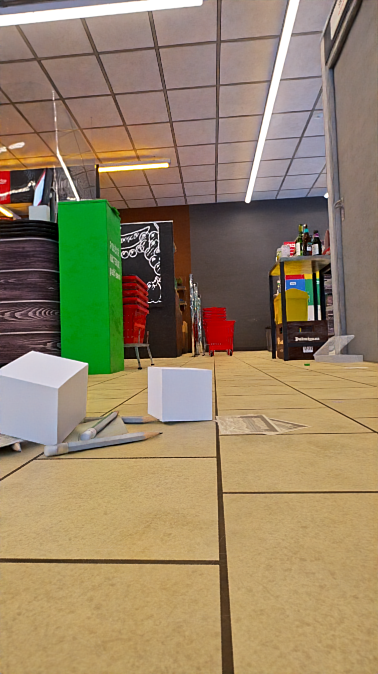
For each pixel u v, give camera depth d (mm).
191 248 7578
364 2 2024
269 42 3590
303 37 3545
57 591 197
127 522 273
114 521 275
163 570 213
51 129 4877
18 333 1936
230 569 211
